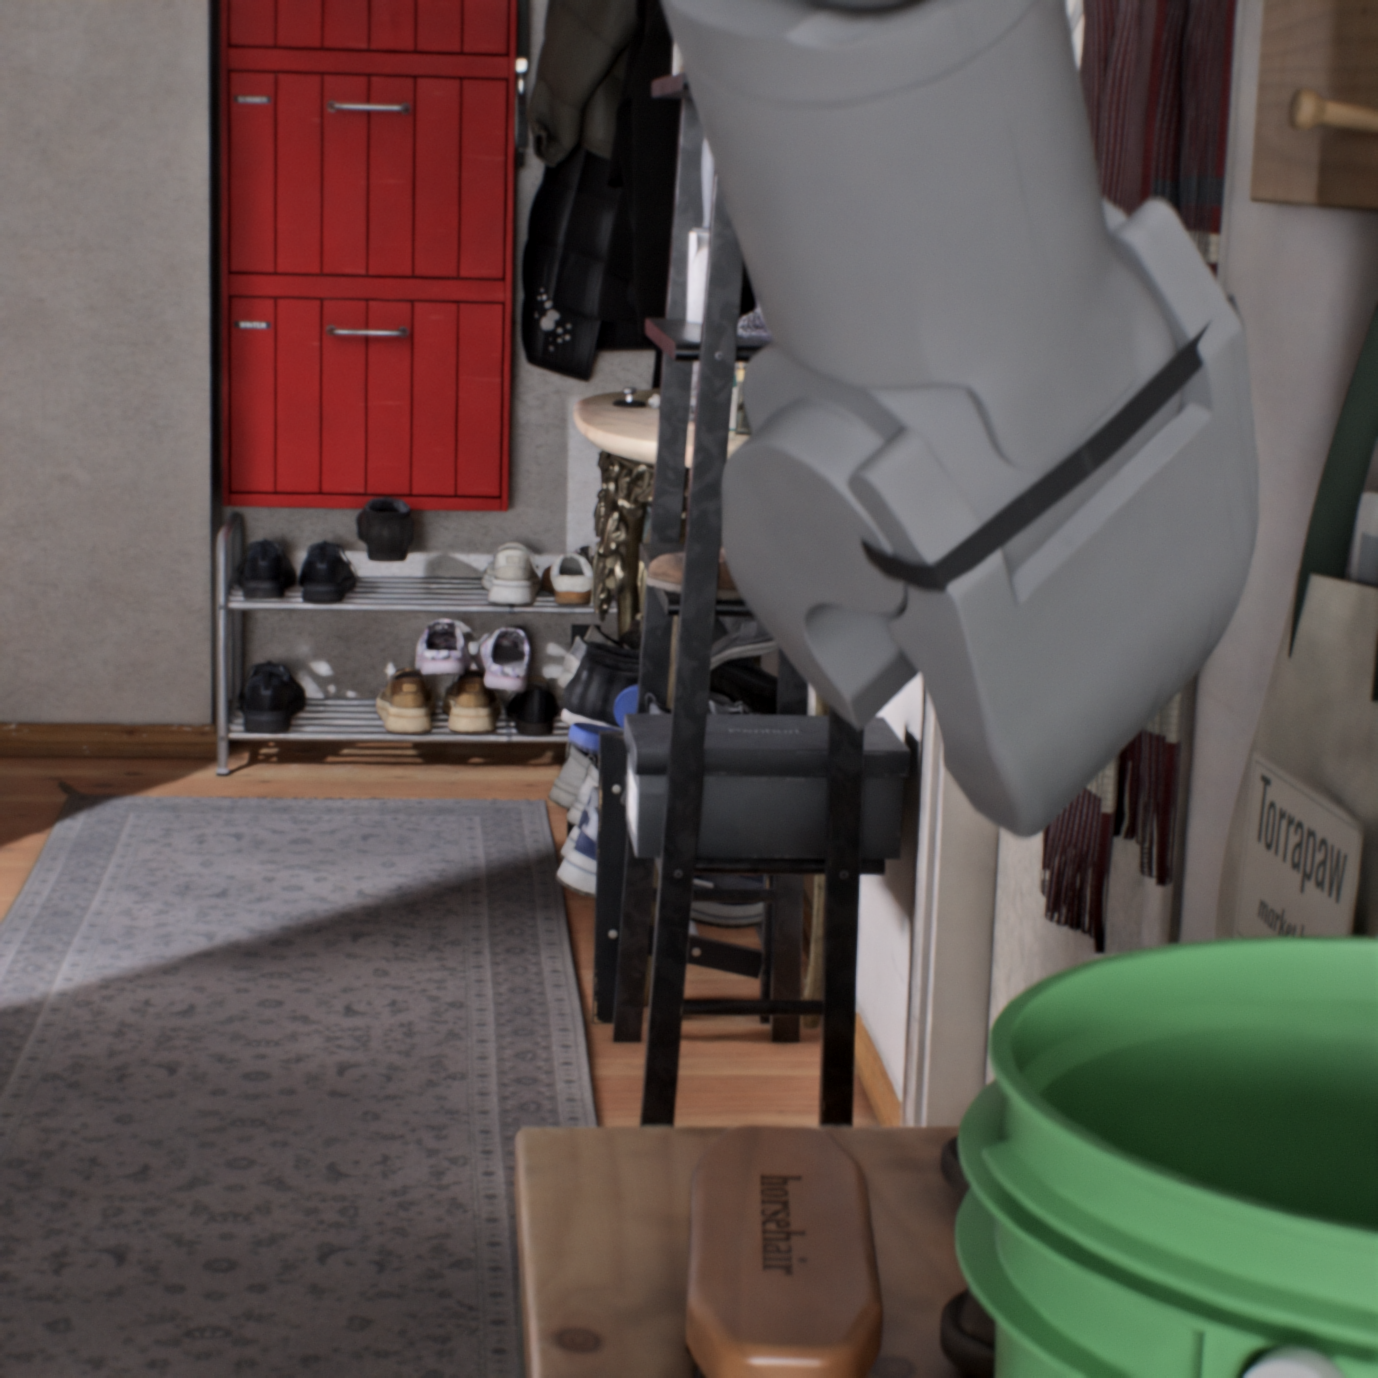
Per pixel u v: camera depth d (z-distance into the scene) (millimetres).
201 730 4822
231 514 4862
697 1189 831
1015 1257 474
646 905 3319
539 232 4786
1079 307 470
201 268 4662
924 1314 846
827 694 584
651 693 3264
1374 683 1231
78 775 4659
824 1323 735
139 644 4788
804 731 2951
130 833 4265
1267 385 1716
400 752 4913
